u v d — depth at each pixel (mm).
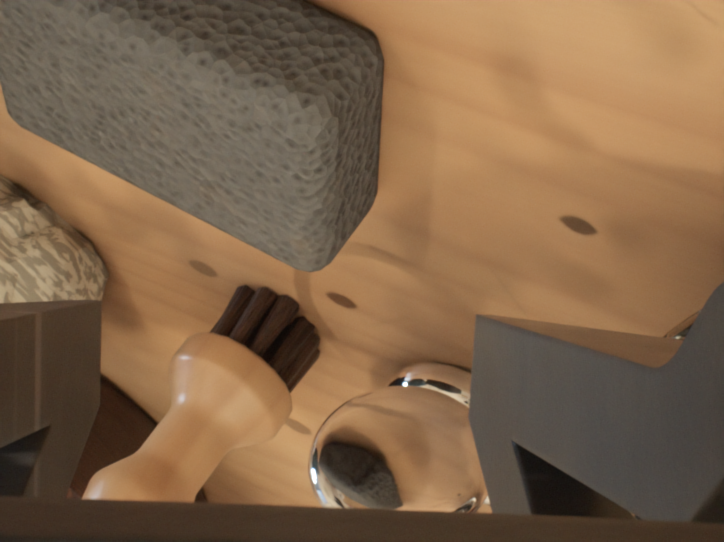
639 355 115
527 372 138
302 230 390
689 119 342
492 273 420
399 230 429
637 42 334
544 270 407
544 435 132
